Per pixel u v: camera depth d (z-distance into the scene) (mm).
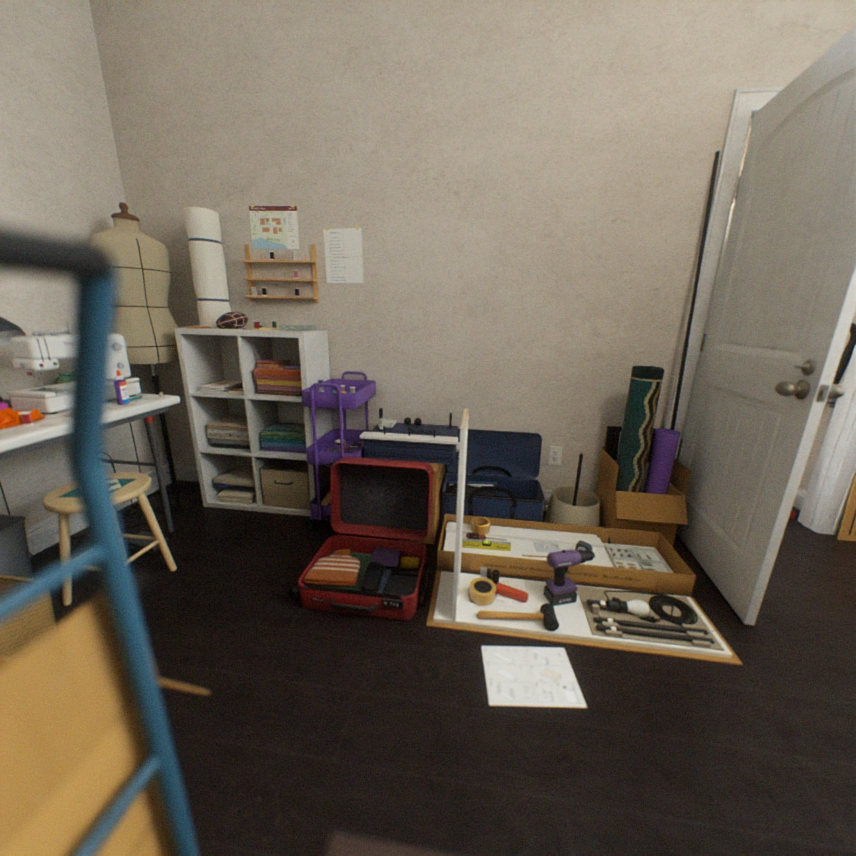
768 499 1364
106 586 384
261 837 831
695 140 1709
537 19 1665
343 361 2211
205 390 2063
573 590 1495
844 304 1116
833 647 1360
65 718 371
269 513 2178
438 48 1740
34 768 345
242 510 2203
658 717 1104
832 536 2080
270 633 1362
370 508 1865
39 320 1742
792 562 1843
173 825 487
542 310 1991
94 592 1538
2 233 217
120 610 394
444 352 2119
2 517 1558
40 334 1434
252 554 1804
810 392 1213
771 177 1506
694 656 1304
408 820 865
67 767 374
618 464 1916
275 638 1341
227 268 2150
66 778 378
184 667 1224
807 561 1854
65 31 1779
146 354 1968
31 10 1646
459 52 1734
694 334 1915
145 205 2113
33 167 1686
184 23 1846
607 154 1767
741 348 1615
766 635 1406
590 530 1931
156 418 2408
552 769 970
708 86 1651
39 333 1488
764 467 1409
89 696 394
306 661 1255
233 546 1863
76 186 1865
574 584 1511
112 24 1888
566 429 2148
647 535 1898
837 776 970
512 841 835
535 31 1677
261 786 921
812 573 1765
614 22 1634
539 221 1880
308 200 1994
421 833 844
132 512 2153
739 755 1012
